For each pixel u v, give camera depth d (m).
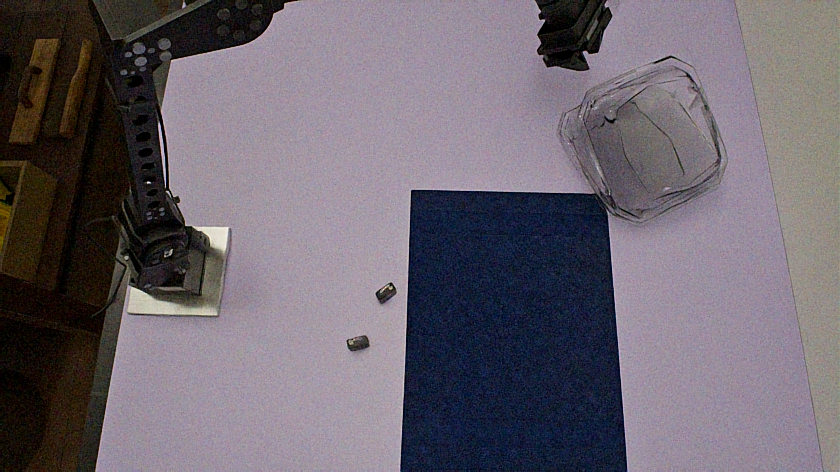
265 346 0.848
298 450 0.800
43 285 1.407
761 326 0.852
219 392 0.826
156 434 0.808
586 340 0.844
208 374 0.835
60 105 1.574
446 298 0.865
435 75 0.998
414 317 0.856
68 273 1.622
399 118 0.970
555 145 0.952
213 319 0.861
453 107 0.977
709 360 0.837
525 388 0.822
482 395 0.819
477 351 0.840
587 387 0.822
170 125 0.969
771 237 0.898
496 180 0.932
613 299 0.863
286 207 0.919
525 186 0.929
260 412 0.817
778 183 0.912
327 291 0.874
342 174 0.937
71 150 1.528
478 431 0.803
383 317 0.861
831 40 0.788
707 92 0.985
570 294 0.866
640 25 1.031
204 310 0.854
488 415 0.810
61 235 1.449
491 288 0.870
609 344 0.841
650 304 0.865
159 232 0.702
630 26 1.030
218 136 0.962
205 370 0.837
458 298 0.865
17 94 1.588
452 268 0.881
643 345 0.845
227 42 0.466
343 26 1.033
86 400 1.508
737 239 0.897
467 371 0.830
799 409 0.813
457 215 0.909
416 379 0.827
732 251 0.891
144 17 0.428
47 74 1.586
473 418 0.809
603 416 0.809
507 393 0.820
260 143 0.957
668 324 0.855
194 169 0.942
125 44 0.411
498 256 0.886
